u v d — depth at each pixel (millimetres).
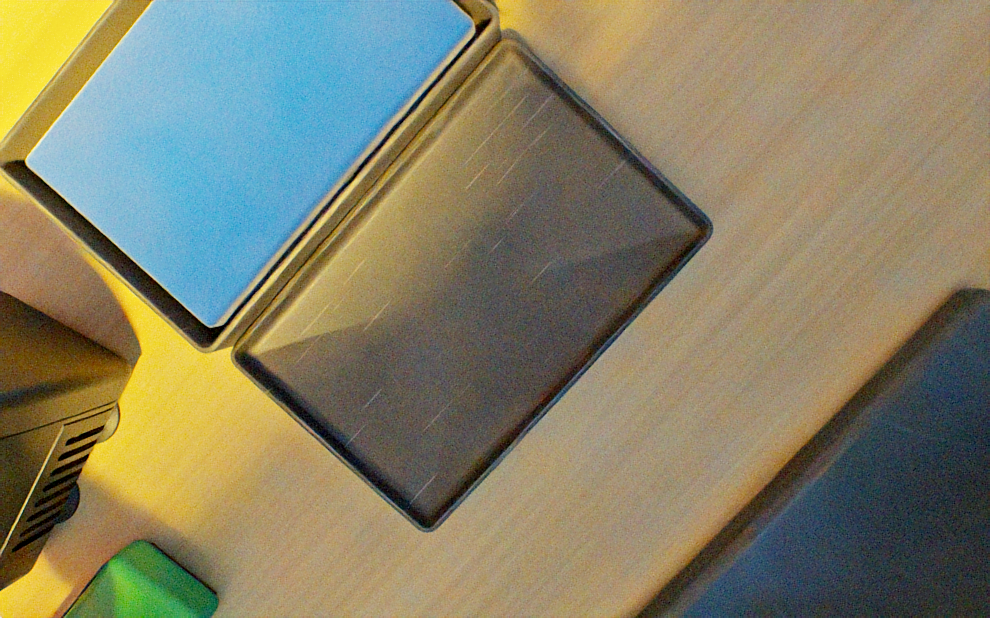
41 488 139
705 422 156
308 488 160
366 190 146
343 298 153
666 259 150
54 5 151
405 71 137
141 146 140
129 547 153
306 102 138
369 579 162
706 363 155
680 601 149
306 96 138
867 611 147
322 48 137
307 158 139
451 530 160
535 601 162
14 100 153
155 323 157
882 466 144
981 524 145
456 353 153
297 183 140
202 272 142
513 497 159
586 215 150
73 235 140
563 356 153
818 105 149
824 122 149
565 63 149
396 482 156
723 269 153
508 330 152
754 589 147
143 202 141
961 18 146
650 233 150
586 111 142
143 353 158
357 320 153
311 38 137
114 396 149
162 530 162
